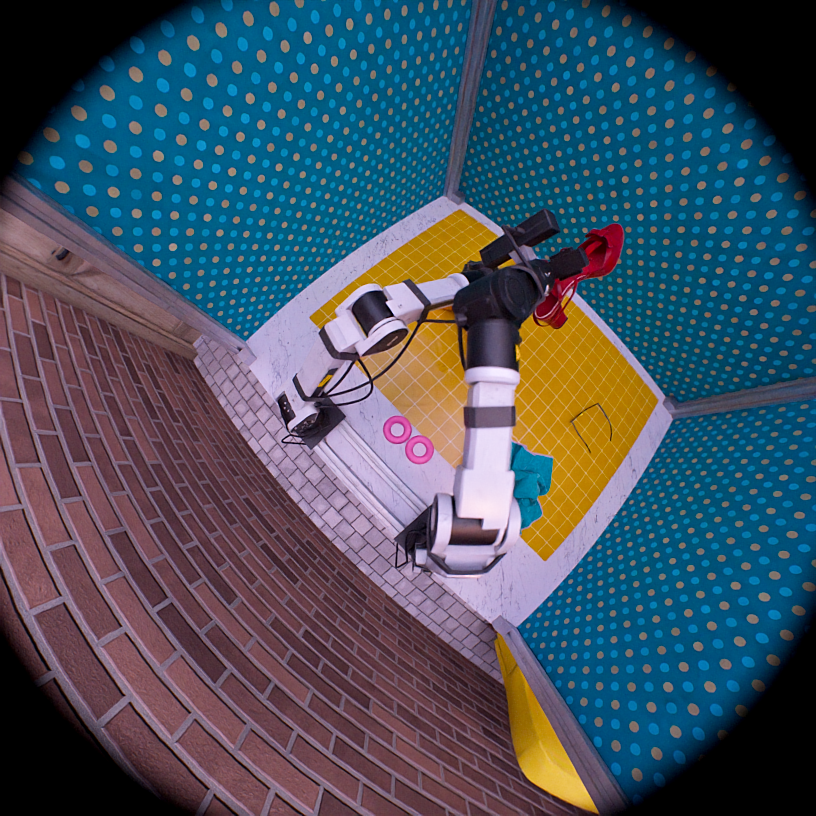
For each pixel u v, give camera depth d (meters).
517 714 0.655
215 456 1.073
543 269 0.294
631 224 0.472
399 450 0.690
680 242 0.407
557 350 0.739
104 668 0.241
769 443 0.357
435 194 0.808
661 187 0.364
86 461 0.468
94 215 0.233
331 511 1.422
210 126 0.260
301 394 0.463
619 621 0.396
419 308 0.380
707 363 0.522
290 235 0.562
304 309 0.755
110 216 0.250
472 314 0.267
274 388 0.715
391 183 0.637
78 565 0.315
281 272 0.640
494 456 0.249
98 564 0.350
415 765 0.465
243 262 0.521
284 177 0.422
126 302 0.968
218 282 0.508
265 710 0.383
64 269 0.643
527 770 0.492
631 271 0.559
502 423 0.249
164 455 0.769
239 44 0.199
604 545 0.603
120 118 0.181
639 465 0.681
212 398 1.470
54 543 0.300
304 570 0.976
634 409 0.710
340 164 0.482
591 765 0.210
